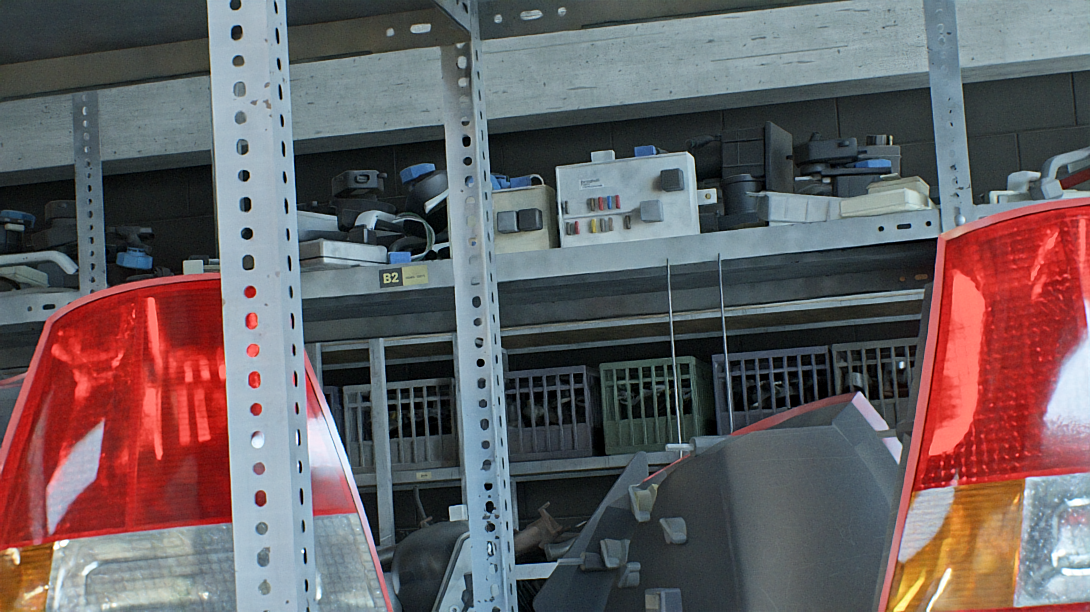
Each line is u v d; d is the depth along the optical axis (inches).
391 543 234.92
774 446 64.15
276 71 55.53
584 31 275.57
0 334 134.27
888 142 211.49
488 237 78.10
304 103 282.58
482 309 78.48
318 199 309.17
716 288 137.51
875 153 209.43
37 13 76.42
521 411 279.80
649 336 294.18
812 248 113.01
